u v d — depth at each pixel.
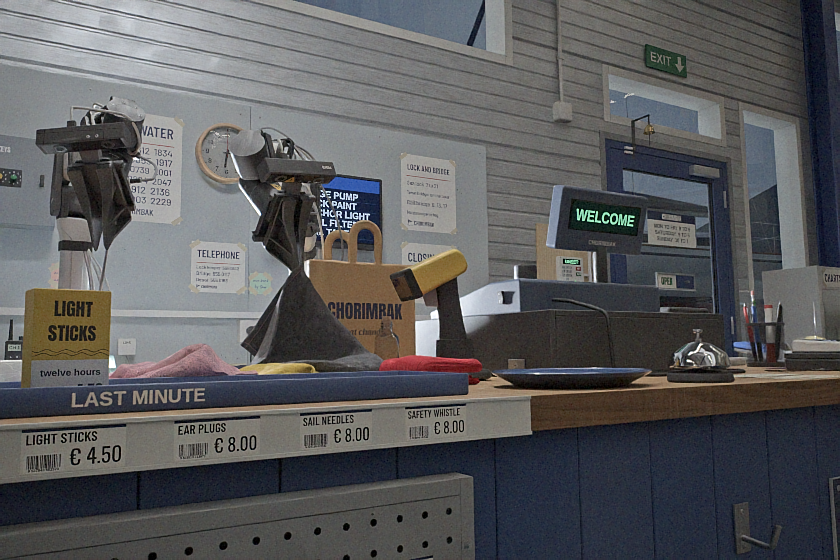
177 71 2.718
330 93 3.051
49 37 2.495
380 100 3.178
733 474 0.860
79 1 2.559
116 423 0.486
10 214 2.277
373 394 0.643
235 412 0.529
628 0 4.120
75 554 0.461
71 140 0.983
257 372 0.754
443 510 0.608
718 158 4.411
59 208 1.303
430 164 3.261
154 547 0.486
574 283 1.205
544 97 3.700
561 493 0.717
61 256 1.327
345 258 2.991
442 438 0.623
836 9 5.336
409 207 3.179
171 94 2.679
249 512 0.522
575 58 3.846
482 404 0.648
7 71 2.400
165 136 2.651
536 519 0.697
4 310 2.307
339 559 0.555
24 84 2.423
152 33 2.683
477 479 0.666
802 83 5.002
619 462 0.763
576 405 0.712
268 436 0.542
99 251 2.495
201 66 2.768
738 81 4.604
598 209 1.268
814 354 1.253
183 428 0.510
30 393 0.503
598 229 1.276
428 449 0.642
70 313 0.588
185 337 2.619
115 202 1.054
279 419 0.548
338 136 3.030
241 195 2.782
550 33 3.773
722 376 0.867
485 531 0.665
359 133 3.084
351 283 1.183
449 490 0.613
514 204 3.524
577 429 0.739
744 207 4.502
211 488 0.539
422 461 0.637
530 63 3.672
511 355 1.100
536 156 3.631
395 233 3.130
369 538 0.570
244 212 2.782
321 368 0.955
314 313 1.066
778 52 4.879
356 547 0.563
